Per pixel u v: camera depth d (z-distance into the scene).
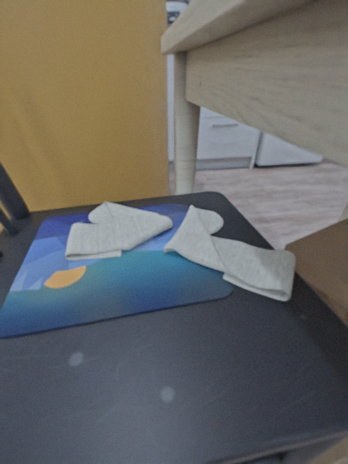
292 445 0.165
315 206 1.380
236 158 1.924
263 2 0.138
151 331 0.233
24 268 0.306
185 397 0.185
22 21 0.455
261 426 0.169
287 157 1.877
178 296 0.265
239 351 0.215
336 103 0.127
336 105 0.128
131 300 0.261
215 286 0.277
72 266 0.309
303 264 0.396
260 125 0.205
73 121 0.582
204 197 0.485
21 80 0.501
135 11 0.575
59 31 0.487
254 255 0.320
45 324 0.237
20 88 0.508
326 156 0.137
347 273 0.355
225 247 0.337
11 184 0.393
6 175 0.384
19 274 0.297
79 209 0.447
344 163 0.126
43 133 0.569
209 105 0.332
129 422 0.172
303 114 0.153
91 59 0.542
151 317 0.246
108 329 0.235
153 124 0.775
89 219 0.407
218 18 0.181
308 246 0.411
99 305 0.256
